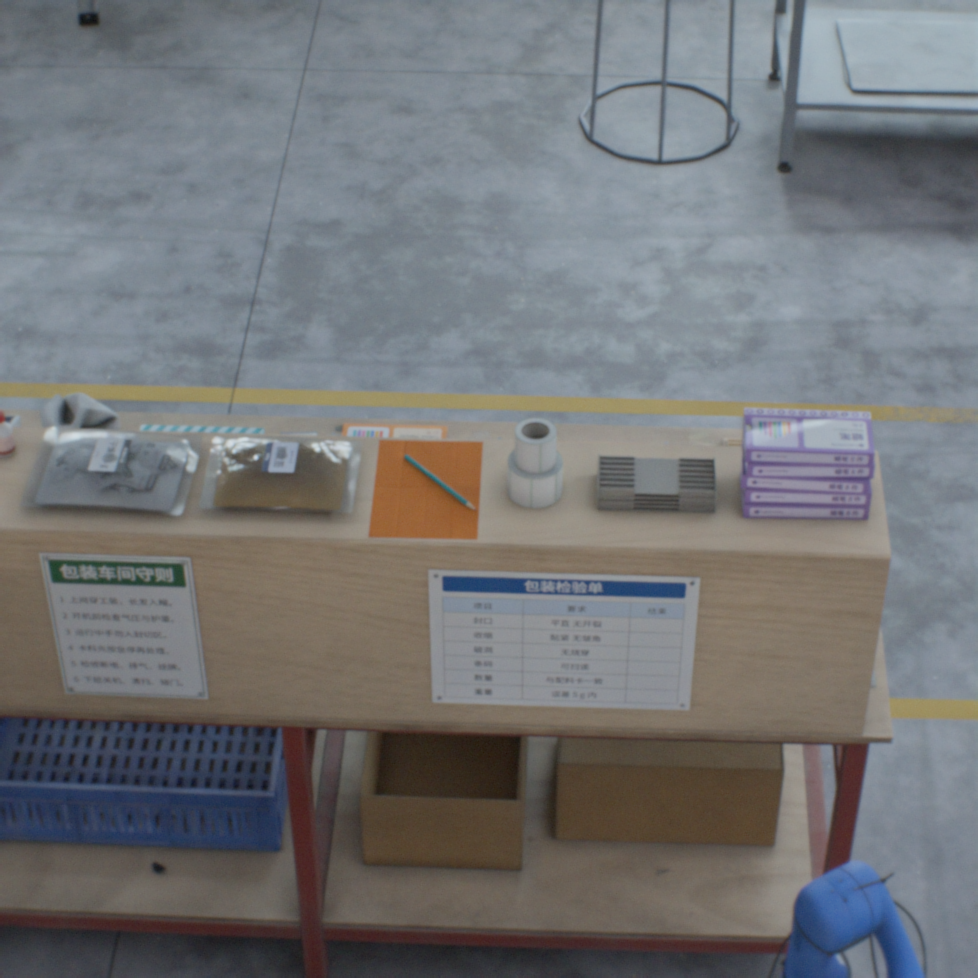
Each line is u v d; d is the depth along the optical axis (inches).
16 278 236.71
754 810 164.84
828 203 247.10
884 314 231.32
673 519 137.36
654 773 162.61
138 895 164.06
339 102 263.64
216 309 232.24
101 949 169.52
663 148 252.01
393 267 237.84
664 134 258.03
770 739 145.34
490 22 278.23
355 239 241.86
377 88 266.06
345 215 245.41
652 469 138.61
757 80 267.36
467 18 279.03
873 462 134.06
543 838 168.24
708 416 218.57
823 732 144.91
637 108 262.43
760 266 237.87
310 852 156.91
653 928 161.67
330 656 142.35
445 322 230.36
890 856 176.29
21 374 224.04
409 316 231.17
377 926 162.37
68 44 274.79
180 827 166.09
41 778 172.11
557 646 140.66
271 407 219.83
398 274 236.86
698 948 162.14
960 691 190.08
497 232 242.79
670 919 162.29
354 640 141.30
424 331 229.20
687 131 258.53
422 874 165.62
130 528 136.86
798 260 238.72
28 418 170.01
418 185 249.92
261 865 166.28
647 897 163.87
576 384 222.46
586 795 164.53
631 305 232.53
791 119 247.28
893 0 282.90
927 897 173.08
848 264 238.16
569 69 269.34
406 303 232.90
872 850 176.78
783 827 168.91
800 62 242.47
